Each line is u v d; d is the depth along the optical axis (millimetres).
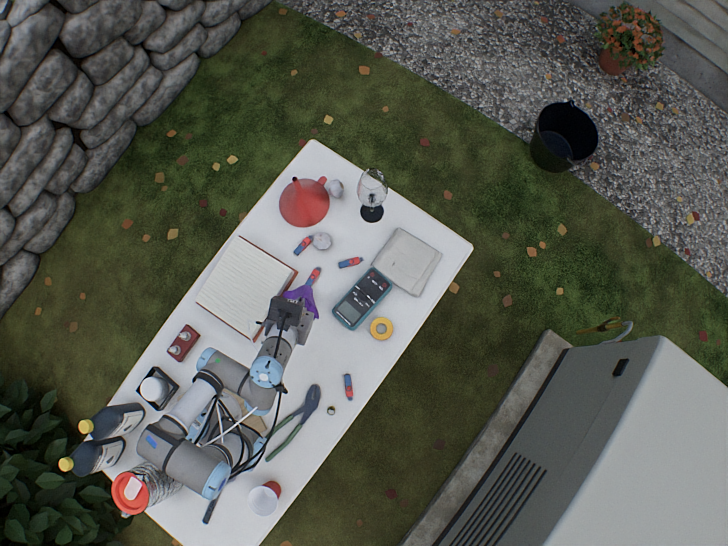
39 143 1553
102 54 1597
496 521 1284
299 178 1261
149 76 1900
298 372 1133
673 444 1010
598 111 2169
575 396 1395
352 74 2205
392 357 1143
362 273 1195
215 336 1153
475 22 2303
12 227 1643
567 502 1006
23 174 1564
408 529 1692
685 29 1964
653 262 1969
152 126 2142
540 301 1925
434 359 1866
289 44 2259
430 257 1183
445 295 1932
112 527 1513
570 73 2226
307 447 1086
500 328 1897
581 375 1457
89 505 1685
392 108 2154
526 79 2208
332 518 1703
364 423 1802
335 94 2175
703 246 1989
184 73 2085
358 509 1713
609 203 2041
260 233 1222
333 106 2157
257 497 1004
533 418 1607
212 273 1154
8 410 1274
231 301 1136
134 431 1087
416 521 1675
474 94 2178
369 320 1166
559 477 1138
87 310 1908
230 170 2074
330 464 1760
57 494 1304
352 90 2180
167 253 1975
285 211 1205
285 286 1174
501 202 2036
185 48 1988
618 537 954
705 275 1952
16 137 1440
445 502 1650
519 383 1765
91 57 1581
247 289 1144
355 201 1244
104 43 1546
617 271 1958
